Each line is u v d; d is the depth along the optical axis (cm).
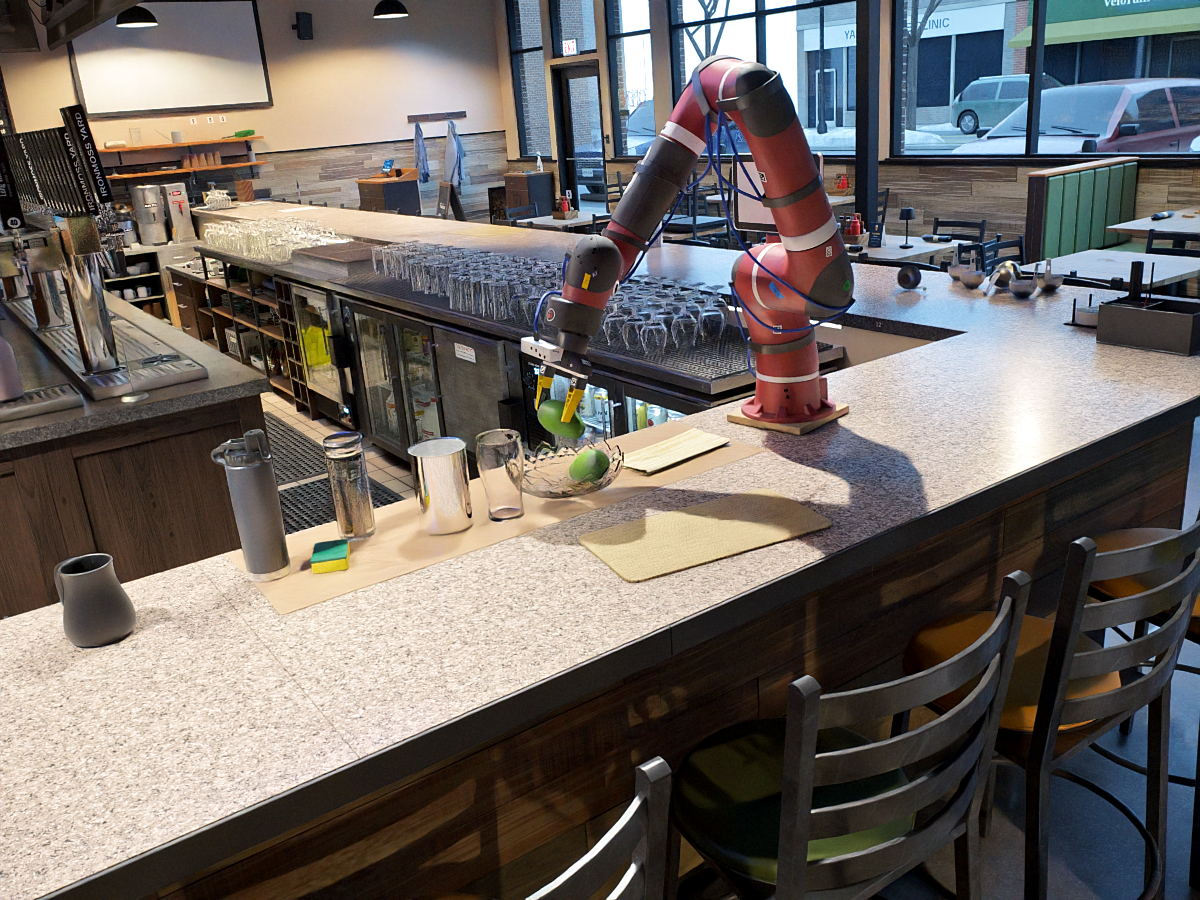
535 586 158.1
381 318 506.6
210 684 137.5
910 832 147.0
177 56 1194.2
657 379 327.6
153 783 117.5
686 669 190.8
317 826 152.0
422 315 477.7
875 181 780.8
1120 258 552.4
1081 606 163.7
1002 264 350.4
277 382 699.8
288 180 1302.3
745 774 174.4
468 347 435.1
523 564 166.0
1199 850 224.9
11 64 1106.0
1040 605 261.7
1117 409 217.2
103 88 1157.7
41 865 105.6
